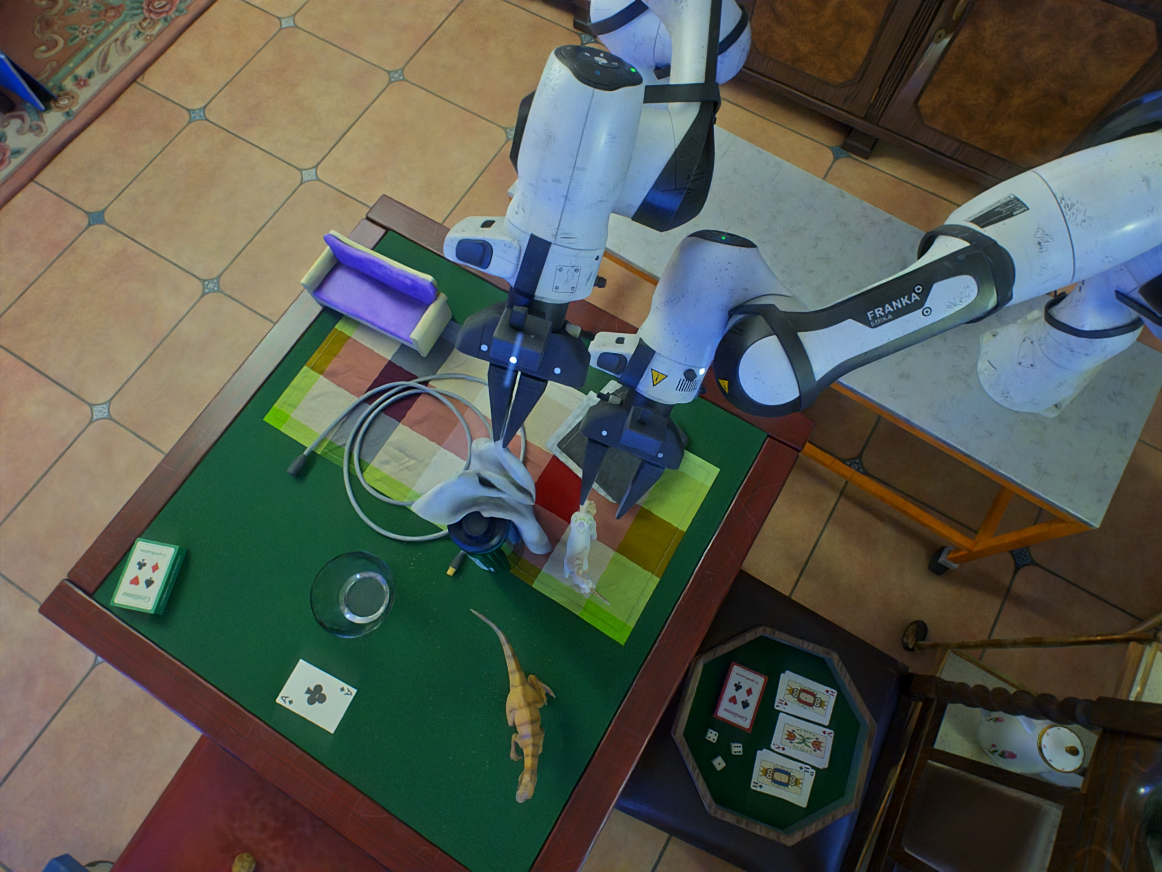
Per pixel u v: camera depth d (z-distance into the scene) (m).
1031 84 1.569
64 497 1.701
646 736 0.844
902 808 0.987
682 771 1.063
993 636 1.576
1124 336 0.960
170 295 1.881
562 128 0.480
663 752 1.074
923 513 1.464
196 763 1.079
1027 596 1.604
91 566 0.917
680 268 0.662
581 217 0.519
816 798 1.044
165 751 1.514
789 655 1.110
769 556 1.639
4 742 1.523
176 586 0.908
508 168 2.006
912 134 1.845
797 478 1.700
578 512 0.865
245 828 1.046
